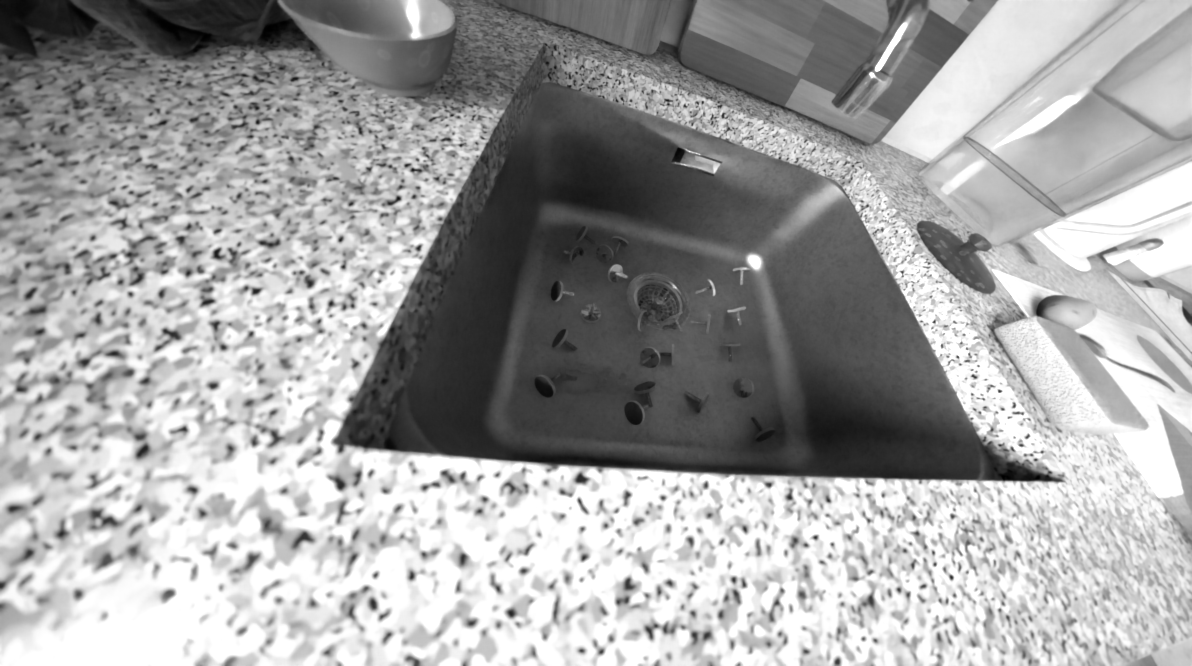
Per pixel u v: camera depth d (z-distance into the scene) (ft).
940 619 0.366
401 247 0.424
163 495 0.238
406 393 0.438
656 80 1.004
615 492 0.344
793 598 0.335
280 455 0.275
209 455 0.260
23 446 0.225
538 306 1.256
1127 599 0.466
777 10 0.989
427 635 0.244
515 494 0.316
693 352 1.360
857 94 0.589
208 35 0.536
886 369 0.993
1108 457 0.666
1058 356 0.663
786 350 1.441
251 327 0.321
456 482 0.306
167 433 0.258
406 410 0.424
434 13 0.594
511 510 0.308
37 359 0.253
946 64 1.175
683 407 1.209
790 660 0.304
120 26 0.430
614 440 1.069
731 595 0.321
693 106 1.070
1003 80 1.199
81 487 0.225
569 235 1.506
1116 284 1.568
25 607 0.187
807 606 0.335
